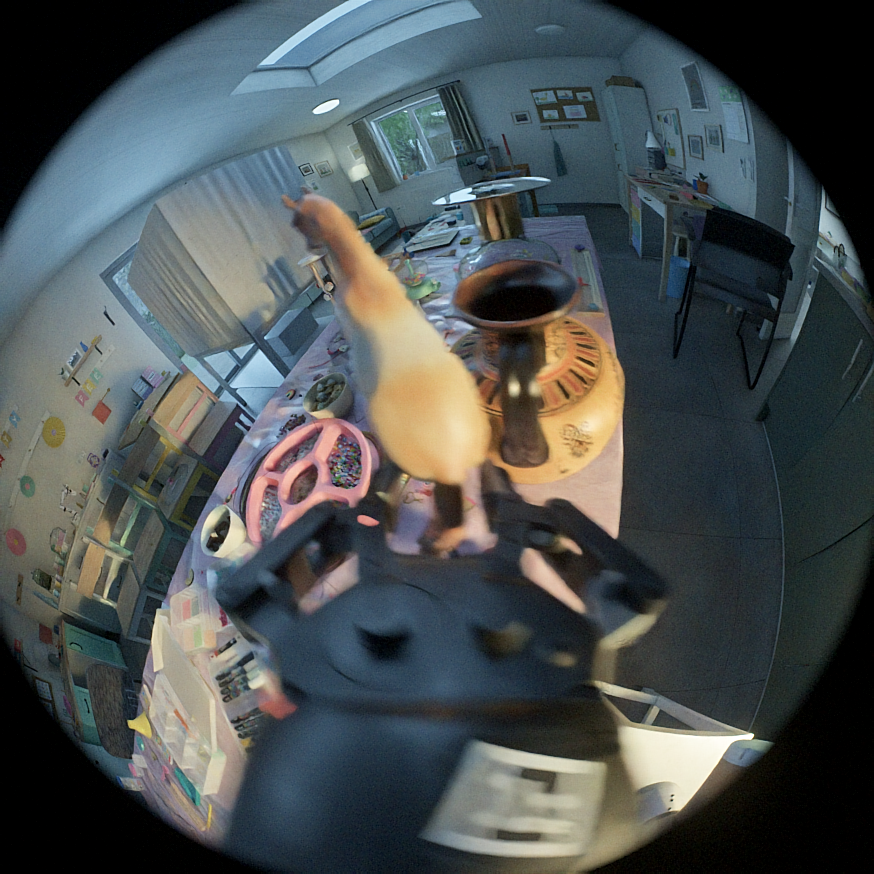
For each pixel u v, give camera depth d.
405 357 0.120
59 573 0.855
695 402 1.006
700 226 0.844
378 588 0.061
